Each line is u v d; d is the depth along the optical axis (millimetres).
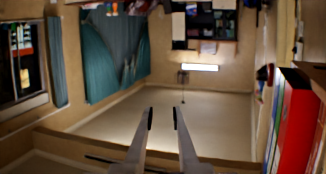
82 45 4953
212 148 4196
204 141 4464
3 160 3243
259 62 5121
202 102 6675
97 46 5361
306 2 1106
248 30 7166
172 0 7208
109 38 6019
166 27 7956
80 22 4832
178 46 7962
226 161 3001
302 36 1198
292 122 395
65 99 4412
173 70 8231
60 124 4615
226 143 4356
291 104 390
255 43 7190
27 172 3307
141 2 6362
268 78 2710
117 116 5710
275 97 580
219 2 6835
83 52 4987
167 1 7339
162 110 6100
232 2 6717
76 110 5098
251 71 7429
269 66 2553
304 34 1181
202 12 7458
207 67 7807
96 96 5390
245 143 4319
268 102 2851
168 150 4163
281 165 418
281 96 486
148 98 7066
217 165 2921
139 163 119
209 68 7834
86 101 5289
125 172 101
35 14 3737
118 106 6398
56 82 4197
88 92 5200
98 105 5922
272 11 2749
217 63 7715
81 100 5251
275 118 555
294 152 405
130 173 101
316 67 469
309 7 1052
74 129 4949
